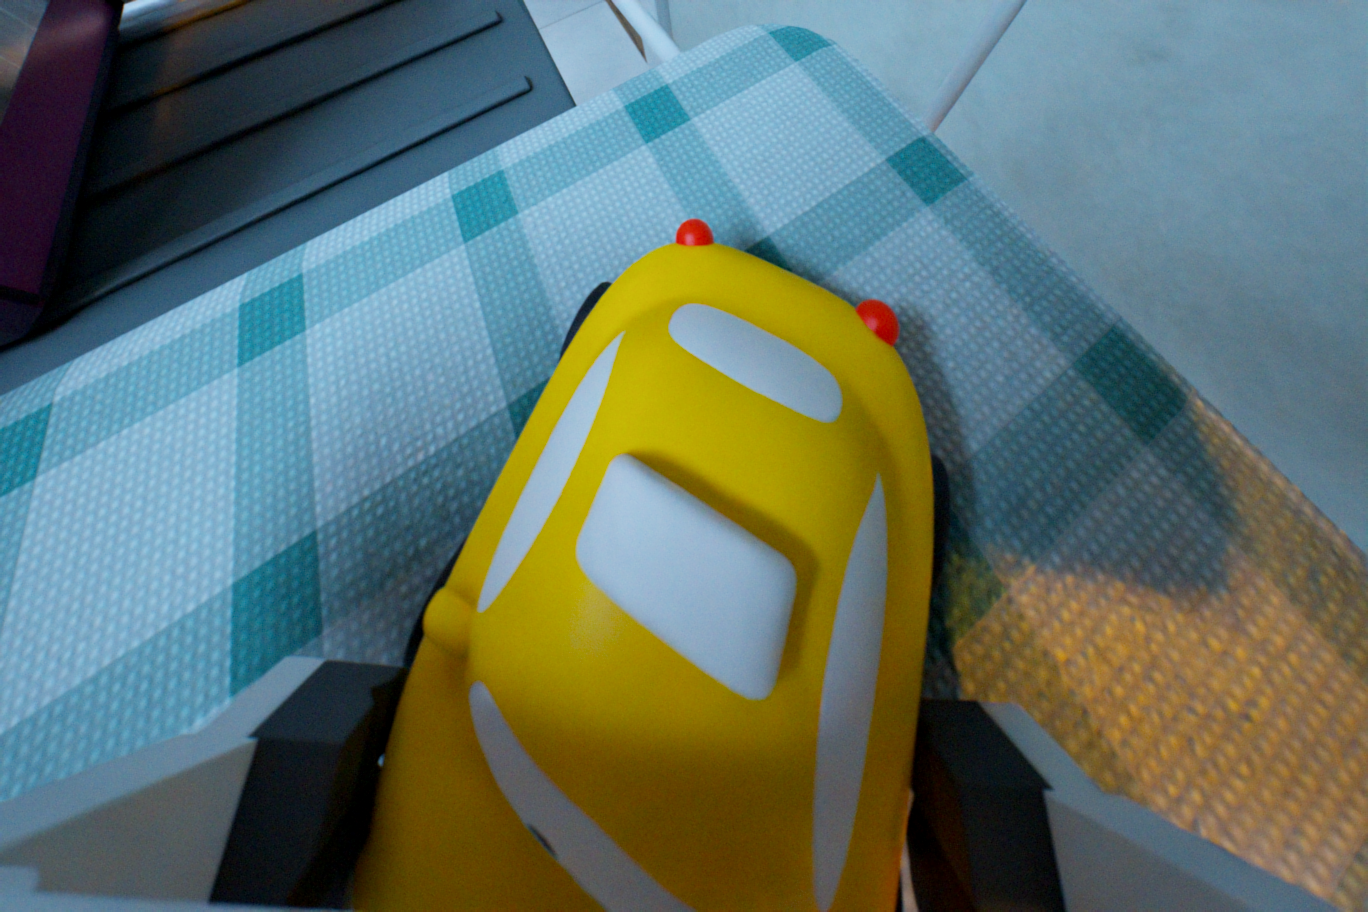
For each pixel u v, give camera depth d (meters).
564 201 0.119
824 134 0.125
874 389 0.068
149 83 0.172
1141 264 0.221
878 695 0.052
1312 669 0.069
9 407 0.101
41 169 0.135
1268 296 0.181
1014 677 0.070
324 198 0.142
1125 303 0.238
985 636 0.073
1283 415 0.194
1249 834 0.061
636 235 0.113
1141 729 0.067
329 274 0.112
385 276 0.111
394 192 0.142
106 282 0.129
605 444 0.054
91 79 0.162
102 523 0.088
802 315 0.075
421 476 0.089
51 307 0.126
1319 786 0.063
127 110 0.168
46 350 0.122
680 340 0.063
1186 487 0.081
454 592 0.058
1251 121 0.163
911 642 0.056
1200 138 0.179
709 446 0.052
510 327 0.103
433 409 0.095
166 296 0.128
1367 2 0.130
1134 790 0.064
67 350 0.122
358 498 0.088
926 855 0.055
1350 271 0.157
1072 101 0.217
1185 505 0.079
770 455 0.052
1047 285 0.100
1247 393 0.203
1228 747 0.065
